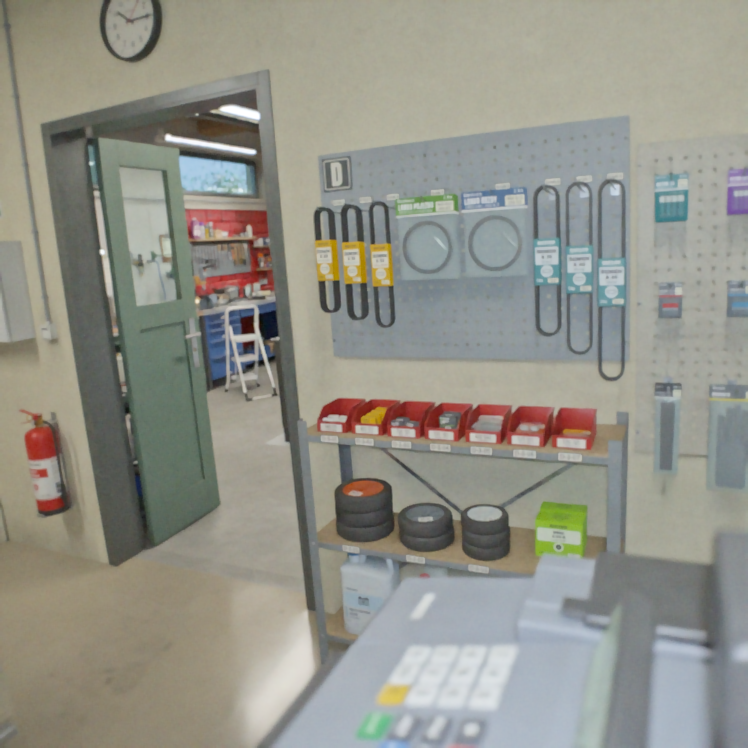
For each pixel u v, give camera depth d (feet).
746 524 6.001
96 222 9.593
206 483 11.873
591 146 5.832
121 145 9.773
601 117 5.807
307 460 6.815
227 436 16.996
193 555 10.296
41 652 7.851
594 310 6.132
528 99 6.043
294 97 7.071
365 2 6.504
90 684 7.196
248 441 16.420
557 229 5.699
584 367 6.356
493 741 1.529
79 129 8.572
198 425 11.639
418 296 6.871
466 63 6.213
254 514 11.798
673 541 6.332
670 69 5.483
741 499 5.976
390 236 6.472
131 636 8.125
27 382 10.085
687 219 5.287
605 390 6.315
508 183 6.216
